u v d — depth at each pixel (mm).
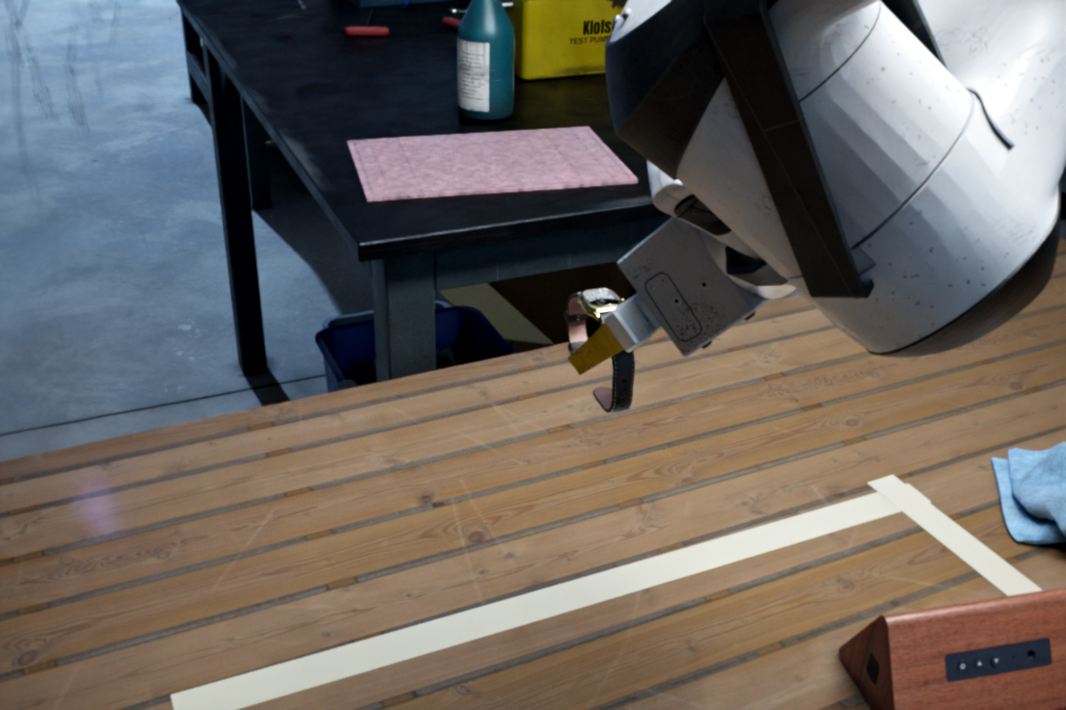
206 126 4316
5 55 5187
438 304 2756
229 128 2379
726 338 1152
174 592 792
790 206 382
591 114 1615
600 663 742
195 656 738
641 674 734
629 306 595
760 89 358
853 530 875
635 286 592
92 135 4192
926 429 1007
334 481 915
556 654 749
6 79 4834
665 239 567
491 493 906
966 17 423
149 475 915
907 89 374
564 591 804
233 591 795
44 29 5650
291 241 3363
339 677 725
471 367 1086
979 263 380
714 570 829
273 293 3050
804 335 1162
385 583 807
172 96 4659
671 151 395
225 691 711
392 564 826
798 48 357
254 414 1001
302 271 3178
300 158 1417
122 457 937
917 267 383
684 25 364
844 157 373
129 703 700
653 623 777
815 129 371
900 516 892
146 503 882
